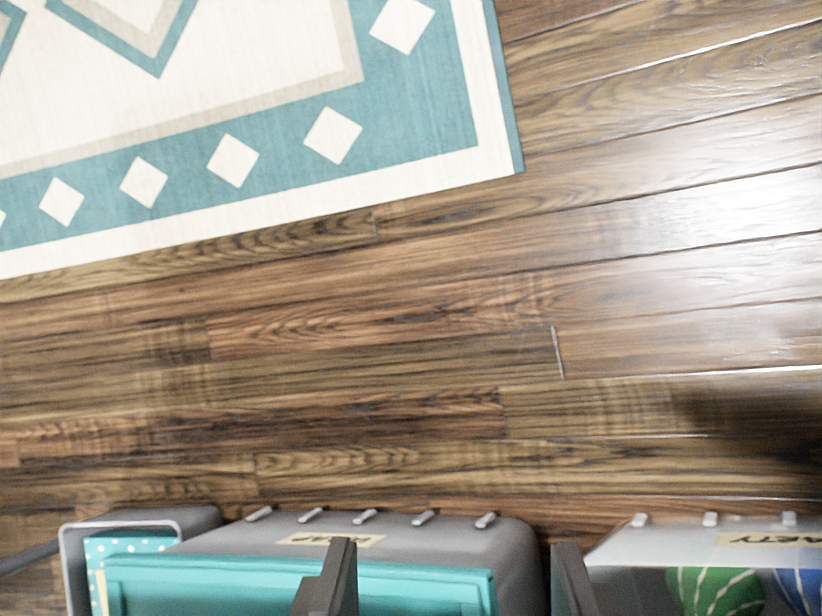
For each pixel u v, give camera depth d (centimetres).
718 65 87.5
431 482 106.2
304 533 101.1
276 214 112.7
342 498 112.3
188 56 116.5
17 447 138.6
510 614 84.5
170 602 93.0
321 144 108.6
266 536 101.7
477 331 101.5
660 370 92.4
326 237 109.9
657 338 92.2
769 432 88.3
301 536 99.7
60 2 125.4
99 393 130.2
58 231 130.4
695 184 89.2
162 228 121.5
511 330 99.6
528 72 96.1
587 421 96.5
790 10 84.5
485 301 100.7
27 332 135.7
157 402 125.3
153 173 121.3
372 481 110.0
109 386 129.2
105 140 124.5
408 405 106.7
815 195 84.6
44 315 133.8
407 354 106.1
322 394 112.4
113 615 96.0
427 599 79.0
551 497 99.3
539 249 97.2
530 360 98.8
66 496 134.8
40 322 134.3
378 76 104.1
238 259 116.6
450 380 103.7
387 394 107.9
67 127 127.4
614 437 95.3
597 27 92.4
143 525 125.6
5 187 134.2
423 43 101.1
